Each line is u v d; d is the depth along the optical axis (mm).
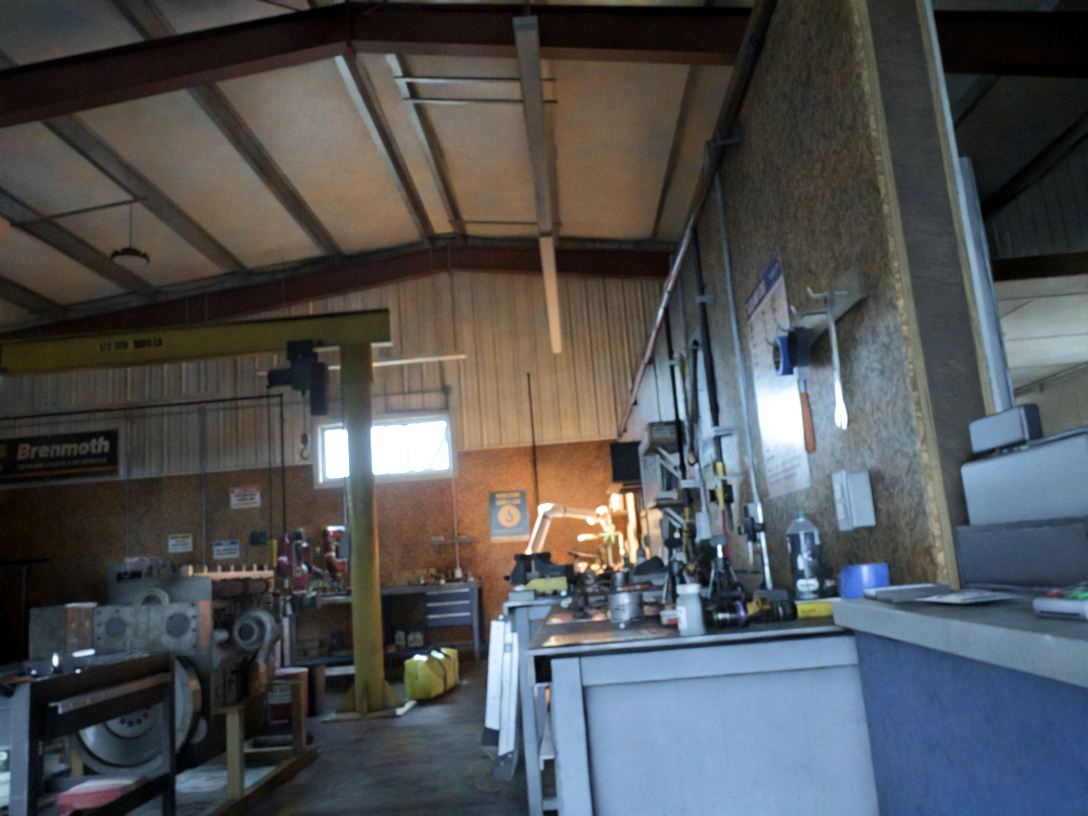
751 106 2421
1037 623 827
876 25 1594
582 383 10387
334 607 9985
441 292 10633
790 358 2013
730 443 3156
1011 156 8168
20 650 9995
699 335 3530
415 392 10381
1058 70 5800
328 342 7164
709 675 1478
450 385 10363
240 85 6932
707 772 1498
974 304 1498
